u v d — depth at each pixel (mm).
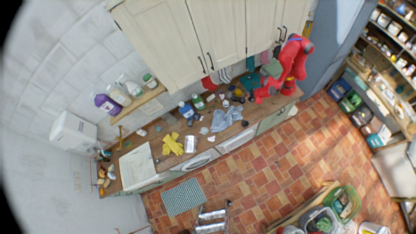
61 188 689
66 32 361
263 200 1618
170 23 471
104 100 742
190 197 1803
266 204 1582
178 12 441
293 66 988
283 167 1772
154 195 1890
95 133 924
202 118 1354
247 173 1841
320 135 1847
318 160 1685
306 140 1870
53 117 623
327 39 1097
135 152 1386
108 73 730
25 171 372
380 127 1287
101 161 1262
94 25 447
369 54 1186
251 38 733
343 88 2007
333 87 1930
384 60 973
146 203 1837
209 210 1678
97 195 1105
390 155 965
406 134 729
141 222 1513
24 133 447
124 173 1293
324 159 1665
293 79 1102
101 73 697
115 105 844
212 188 1827
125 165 1383
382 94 1046
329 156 1662
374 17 750
